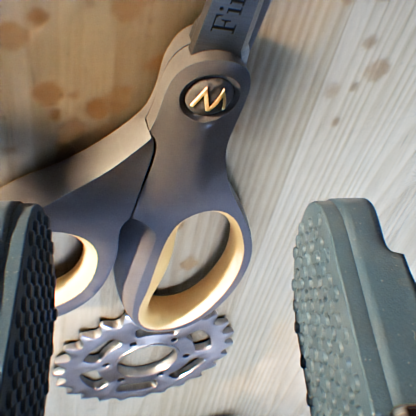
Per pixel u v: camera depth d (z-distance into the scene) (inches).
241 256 8.08
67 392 10.63
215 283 8.70
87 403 11.47
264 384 12.87
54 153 6.71
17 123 6.29
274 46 6.36
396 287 4.44
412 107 7.58
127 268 7.84
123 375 10.56
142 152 6.23
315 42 6.45
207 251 8.79
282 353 11.96
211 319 9.93
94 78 6.11
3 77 5.85
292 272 9.80
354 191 8.58
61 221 6.69
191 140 6.15
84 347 9.59
